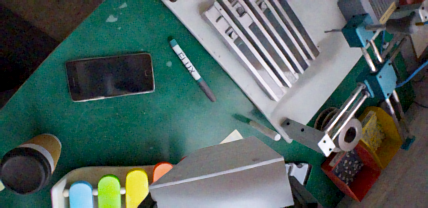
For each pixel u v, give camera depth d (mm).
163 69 397
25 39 900
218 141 459
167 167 371
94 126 376
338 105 552
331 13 475
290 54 435
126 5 356
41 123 347
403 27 273
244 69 432
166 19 382
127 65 368
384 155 591
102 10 346
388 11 452
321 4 462
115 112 384
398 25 280
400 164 564
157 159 424
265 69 423
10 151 256
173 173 139
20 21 879
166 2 364
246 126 474
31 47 914
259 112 477
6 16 856
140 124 402
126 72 370
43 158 271
